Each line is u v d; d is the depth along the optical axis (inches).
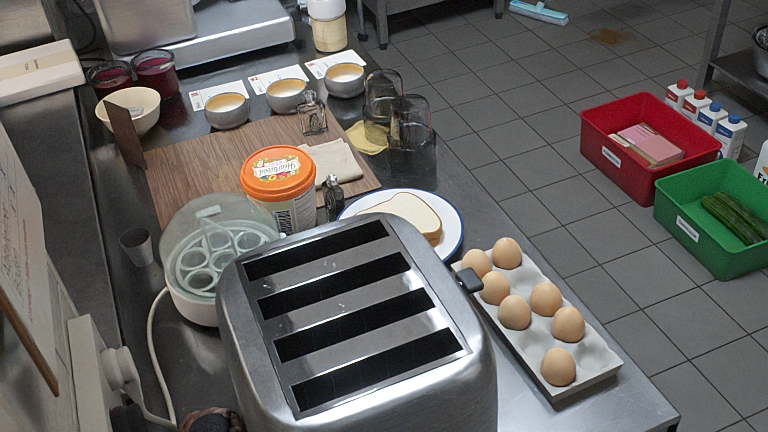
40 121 52.31
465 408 28.66
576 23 138.01
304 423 26.66
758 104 114.32
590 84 121.90
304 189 42.65
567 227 96.42
